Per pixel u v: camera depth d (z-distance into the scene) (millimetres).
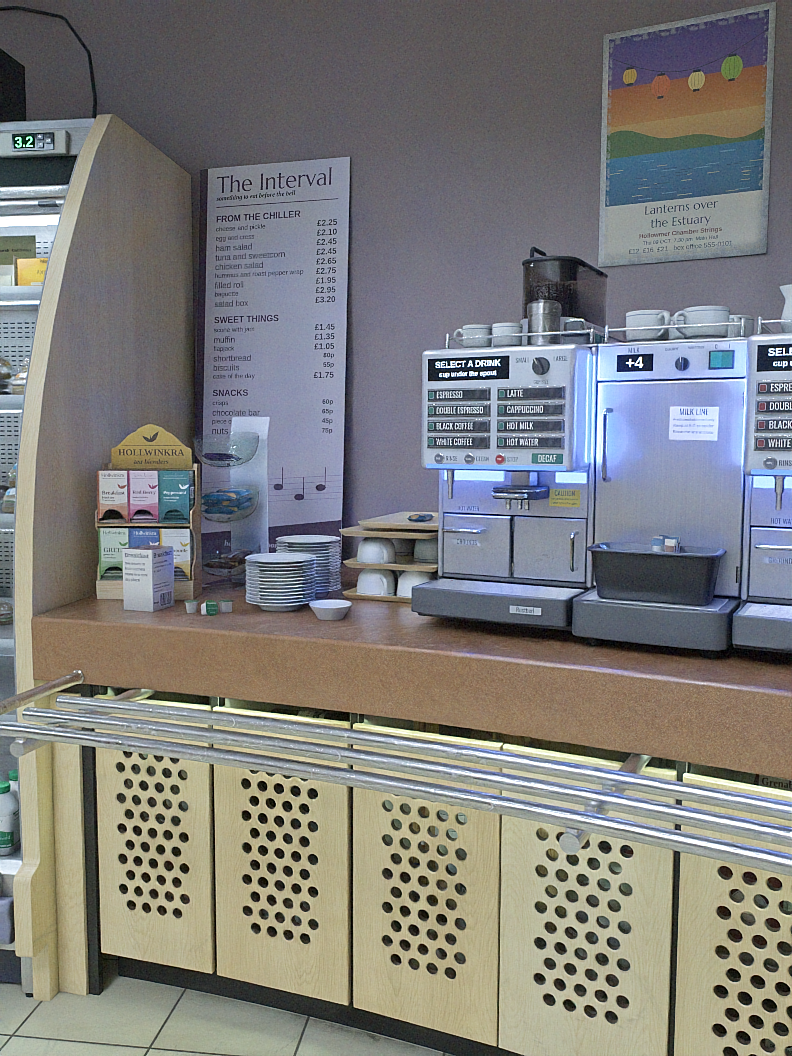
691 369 1679
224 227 2832
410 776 1770
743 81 2293
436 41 2611
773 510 1634
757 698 1415
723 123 2320
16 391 2304
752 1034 1520
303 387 2768
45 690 1817
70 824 2054
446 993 1778
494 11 2546
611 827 1182
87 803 2050
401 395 2736
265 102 2786
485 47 2563
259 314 2804
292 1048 1908
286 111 2770
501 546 1881
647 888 1588
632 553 1626
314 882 1872
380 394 2758
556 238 2532
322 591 2173
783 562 1632
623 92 2423
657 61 2379
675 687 1475
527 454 1733
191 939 1987
